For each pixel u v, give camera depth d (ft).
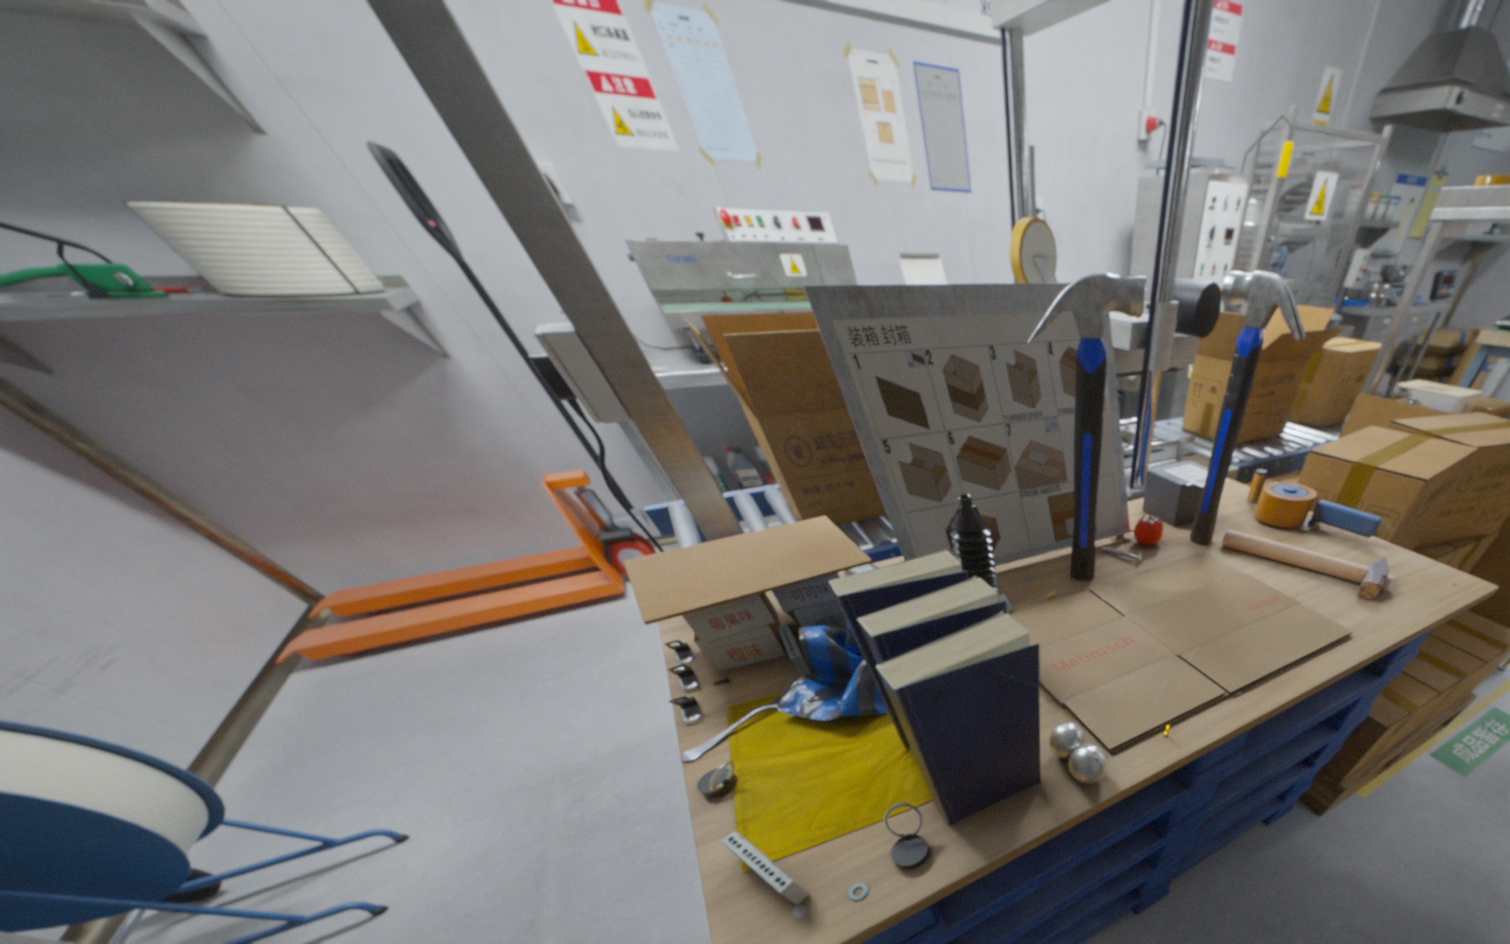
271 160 4.326
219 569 5.348
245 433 5.153
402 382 5.466
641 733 4.867
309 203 4.539
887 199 6.565
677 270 5.368
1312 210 7.314
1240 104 8.038
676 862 3.886
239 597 5.395
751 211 5.530
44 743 2.552
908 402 1.928
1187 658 1.907
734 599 1.603
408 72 4.389
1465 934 3.612
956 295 1.861
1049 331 2.075
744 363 2.633
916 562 1.206
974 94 6.352
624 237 5.620
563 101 4.874
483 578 6.432
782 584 1.665
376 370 5.325
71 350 4.407
